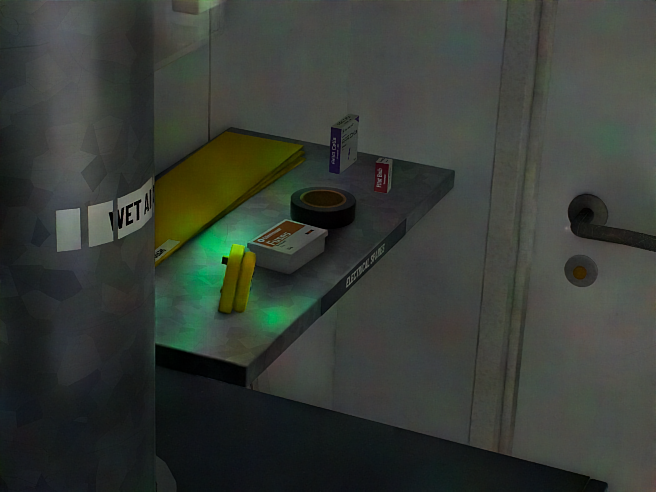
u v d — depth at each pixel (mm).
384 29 1999
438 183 1622
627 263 2040
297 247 1414
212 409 1033
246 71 1760
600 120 1985
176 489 946
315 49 1926
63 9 744
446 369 2142
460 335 2114
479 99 1981
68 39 751
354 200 1523
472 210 2040
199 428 1011
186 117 1649
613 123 1980
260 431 1011
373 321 2162
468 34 1955
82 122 770
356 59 2029
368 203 1566
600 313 2081
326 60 1965
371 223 1522
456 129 2008
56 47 750
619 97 1965
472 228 2050
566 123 2005
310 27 1898
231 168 1620
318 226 1502
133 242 821
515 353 2120
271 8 1787
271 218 1523
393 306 2140
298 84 1900
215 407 1036
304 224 1461
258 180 1593
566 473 980
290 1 1830
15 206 779
